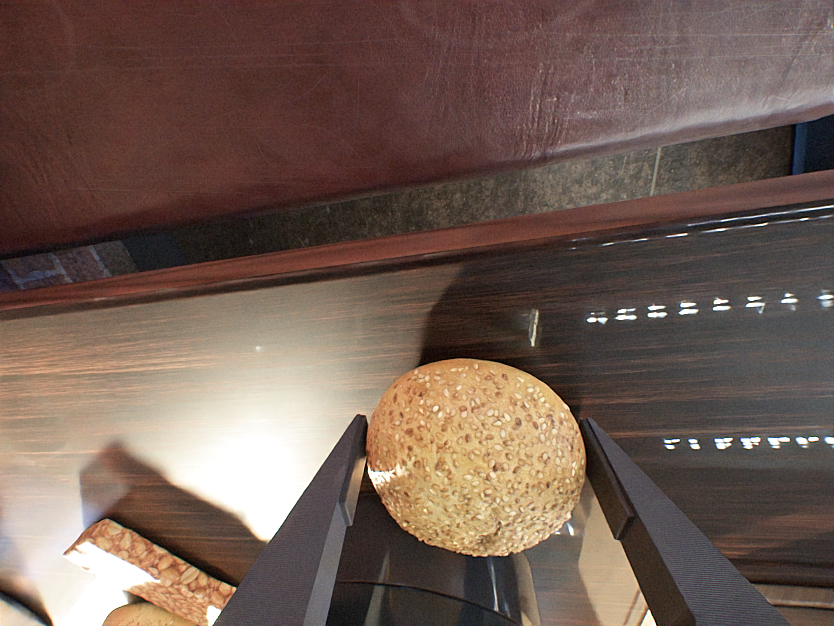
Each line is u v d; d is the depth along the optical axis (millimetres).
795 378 97
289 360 117
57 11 326
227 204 403
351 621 106
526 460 84
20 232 451
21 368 136
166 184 397
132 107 360
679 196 99
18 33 341
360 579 117
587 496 134
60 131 383
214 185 391
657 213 87
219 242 922
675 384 103
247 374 122
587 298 93
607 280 90
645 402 108
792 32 271
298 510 87
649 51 288
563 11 283
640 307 92
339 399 123
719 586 67
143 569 188
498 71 308
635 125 315
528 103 317
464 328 102
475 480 84
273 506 165
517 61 303
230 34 316
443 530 95
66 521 200
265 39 315
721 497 125
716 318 91
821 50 274
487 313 99
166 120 362
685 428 111
